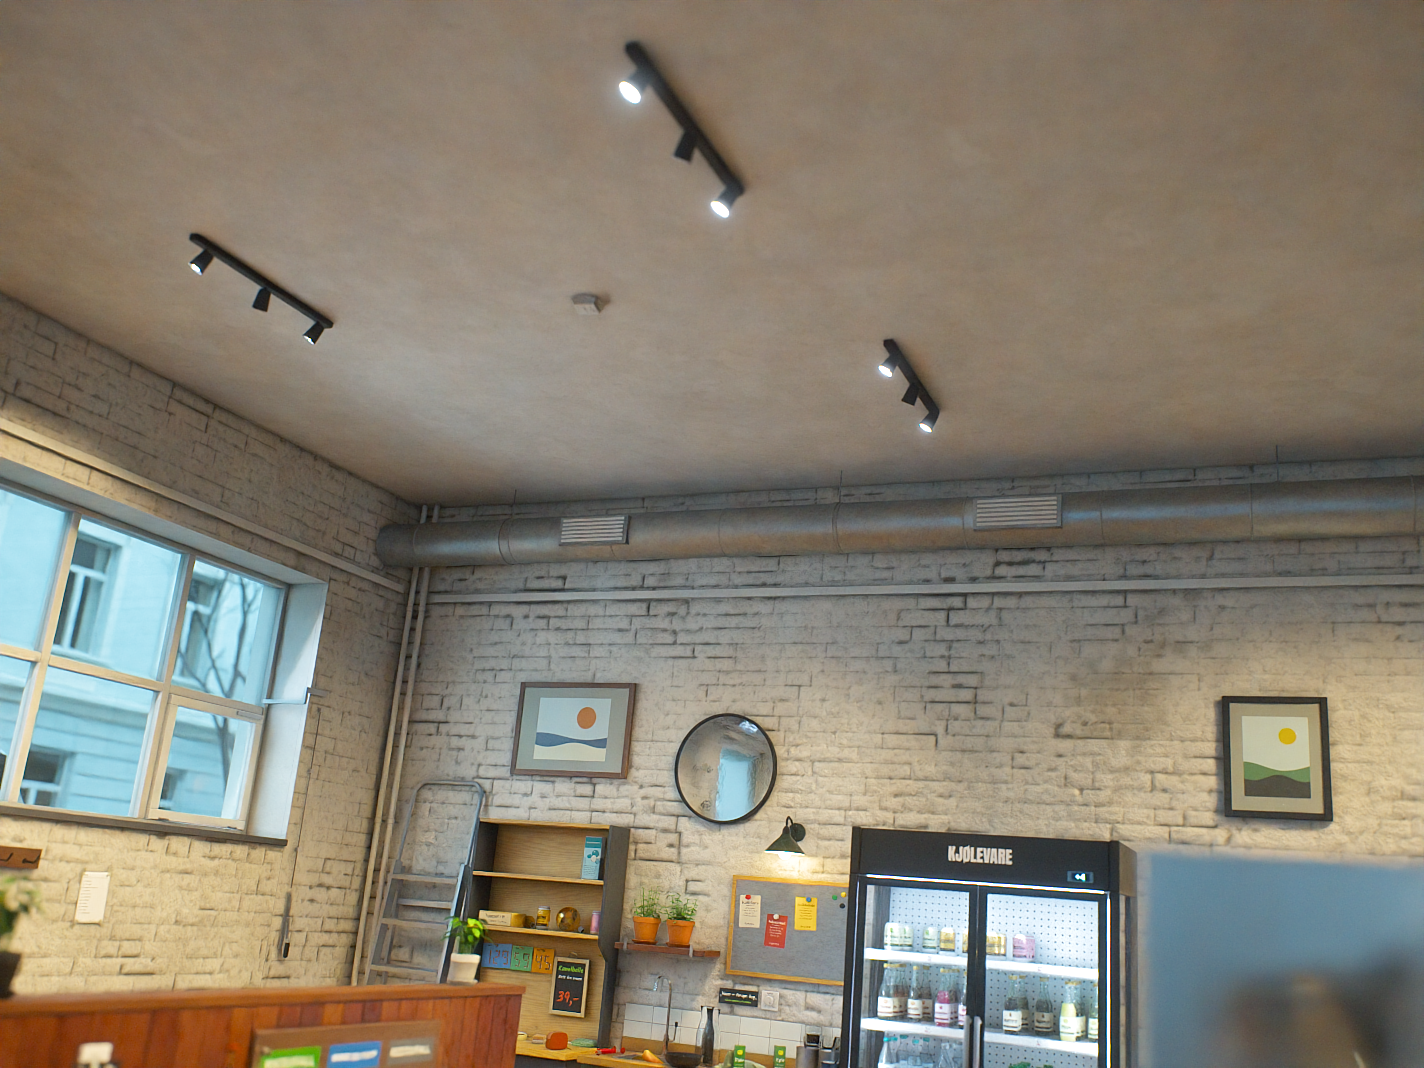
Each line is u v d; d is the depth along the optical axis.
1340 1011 0.541
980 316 4.784
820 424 5.958
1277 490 5.579
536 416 6.160
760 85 3.561
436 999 4.490
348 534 7.211
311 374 5.881
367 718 7.305
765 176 3.997
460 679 7.381
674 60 3.486
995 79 3.452
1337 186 3.797
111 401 5.784
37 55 3.703
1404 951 0.608
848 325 4.946
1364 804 5.435
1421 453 5.700
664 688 6.863
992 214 4.100
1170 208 3.983
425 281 4.883
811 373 5.410
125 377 5.858
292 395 6.159
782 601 6.737
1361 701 5.552
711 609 6.886
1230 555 5.932
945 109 3.596
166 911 5.964
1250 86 3.393
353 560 7.254
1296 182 3.794
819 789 6.375
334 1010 4.016
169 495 6.028
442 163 4.078
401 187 4.238
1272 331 4.708
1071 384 5.301
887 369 5.035
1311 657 5.677
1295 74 3.333
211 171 4.240
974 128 3.670
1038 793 5.957
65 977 5.463
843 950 6.087
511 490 7.323
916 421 5.826
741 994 6.223
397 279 4.886
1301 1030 5.293
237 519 6.414
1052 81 3.440
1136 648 5.977
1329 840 5.449
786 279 4.631
